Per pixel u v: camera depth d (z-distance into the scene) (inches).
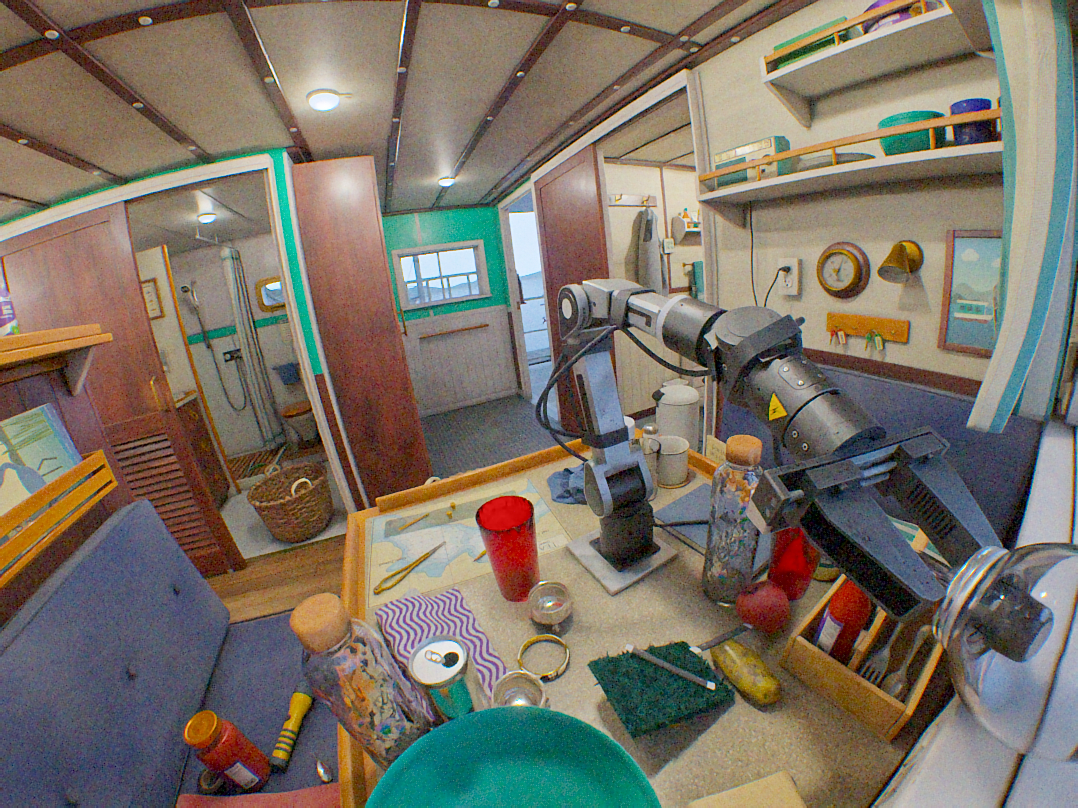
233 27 22.54
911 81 22.13
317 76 35.37
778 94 29.90
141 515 22.78
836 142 25.13
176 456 53.03
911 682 10.88
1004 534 20.59
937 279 26.22
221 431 111.65
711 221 50.01
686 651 15.44
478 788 10.30
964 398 24.59
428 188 99.23
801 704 12.02
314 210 59.23
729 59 38.38
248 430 116.04
